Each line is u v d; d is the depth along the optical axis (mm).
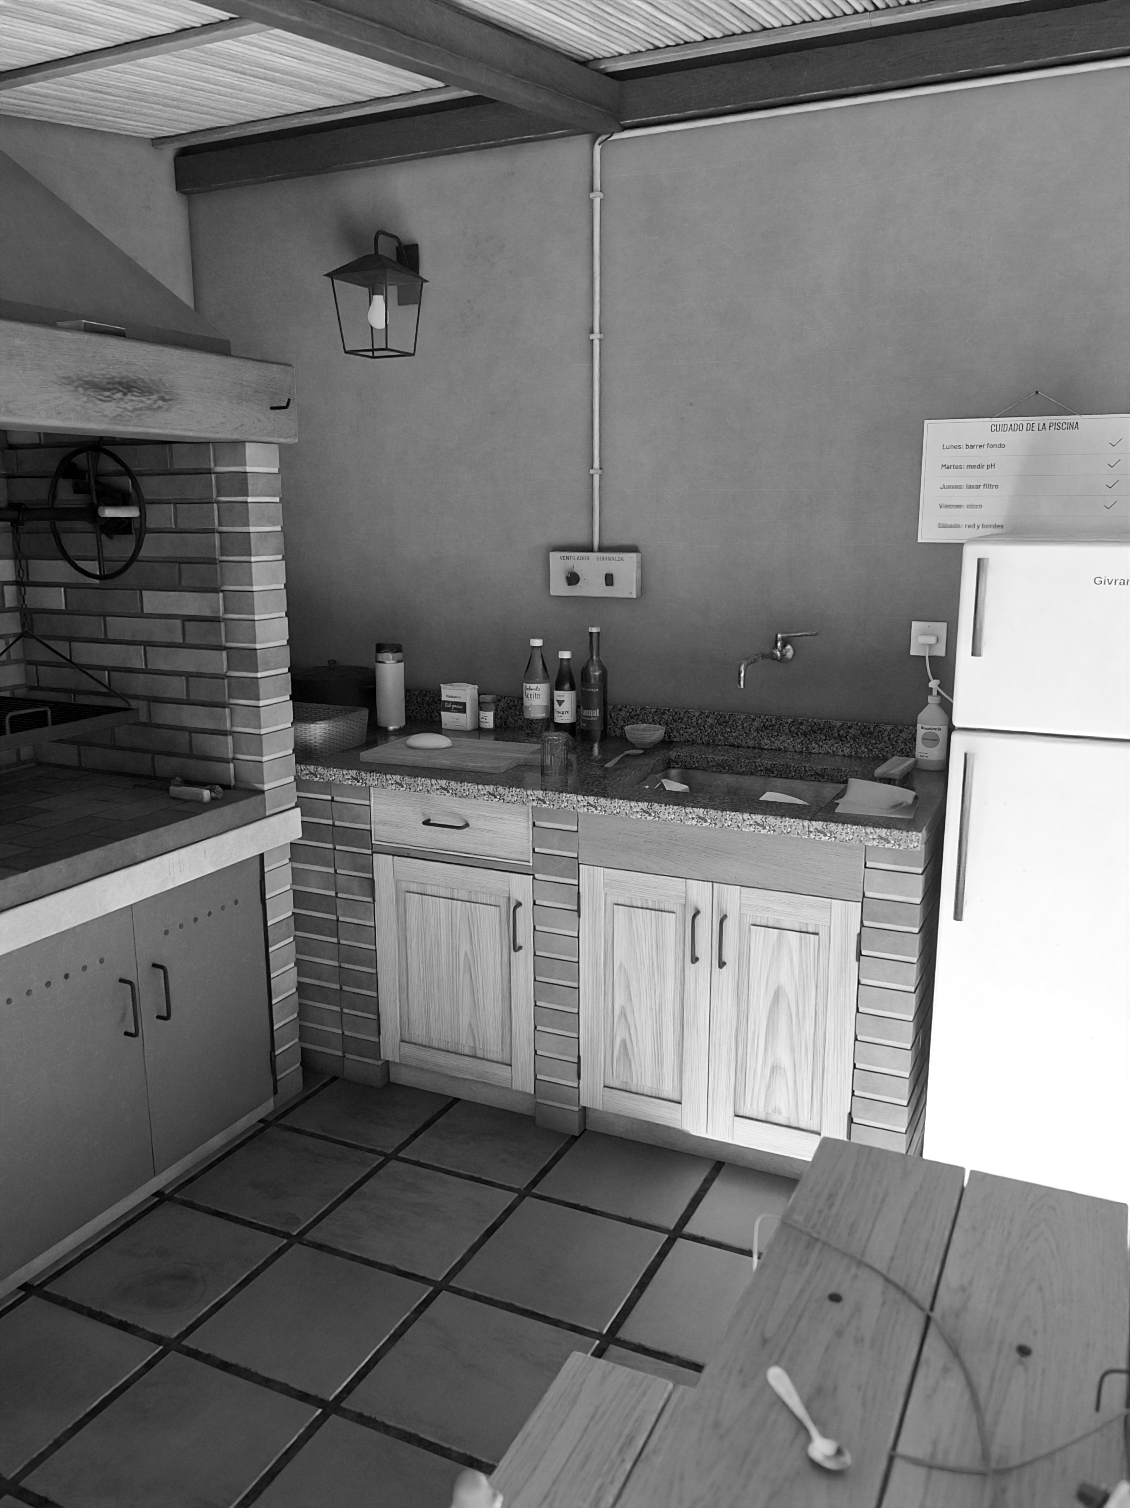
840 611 2996
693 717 3200
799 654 3063
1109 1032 2298
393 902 2993
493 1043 2945
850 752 3031
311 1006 3182
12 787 2895
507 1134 2895
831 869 2478
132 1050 2517
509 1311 2259
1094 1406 994
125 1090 2508
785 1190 2652
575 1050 2840
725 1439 961
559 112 2692
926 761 2863
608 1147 2834
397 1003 3050
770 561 3050
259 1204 2604
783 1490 911
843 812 2473
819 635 3031
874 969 2478
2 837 2453
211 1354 2142
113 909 2414
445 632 3513
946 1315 1109
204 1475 1868
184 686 2860
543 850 2779
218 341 2738
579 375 3179
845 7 2547
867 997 2497
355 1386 2065
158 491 2781
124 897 2438
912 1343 1071
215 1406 2014
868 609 2965
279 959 2982
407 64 2170
